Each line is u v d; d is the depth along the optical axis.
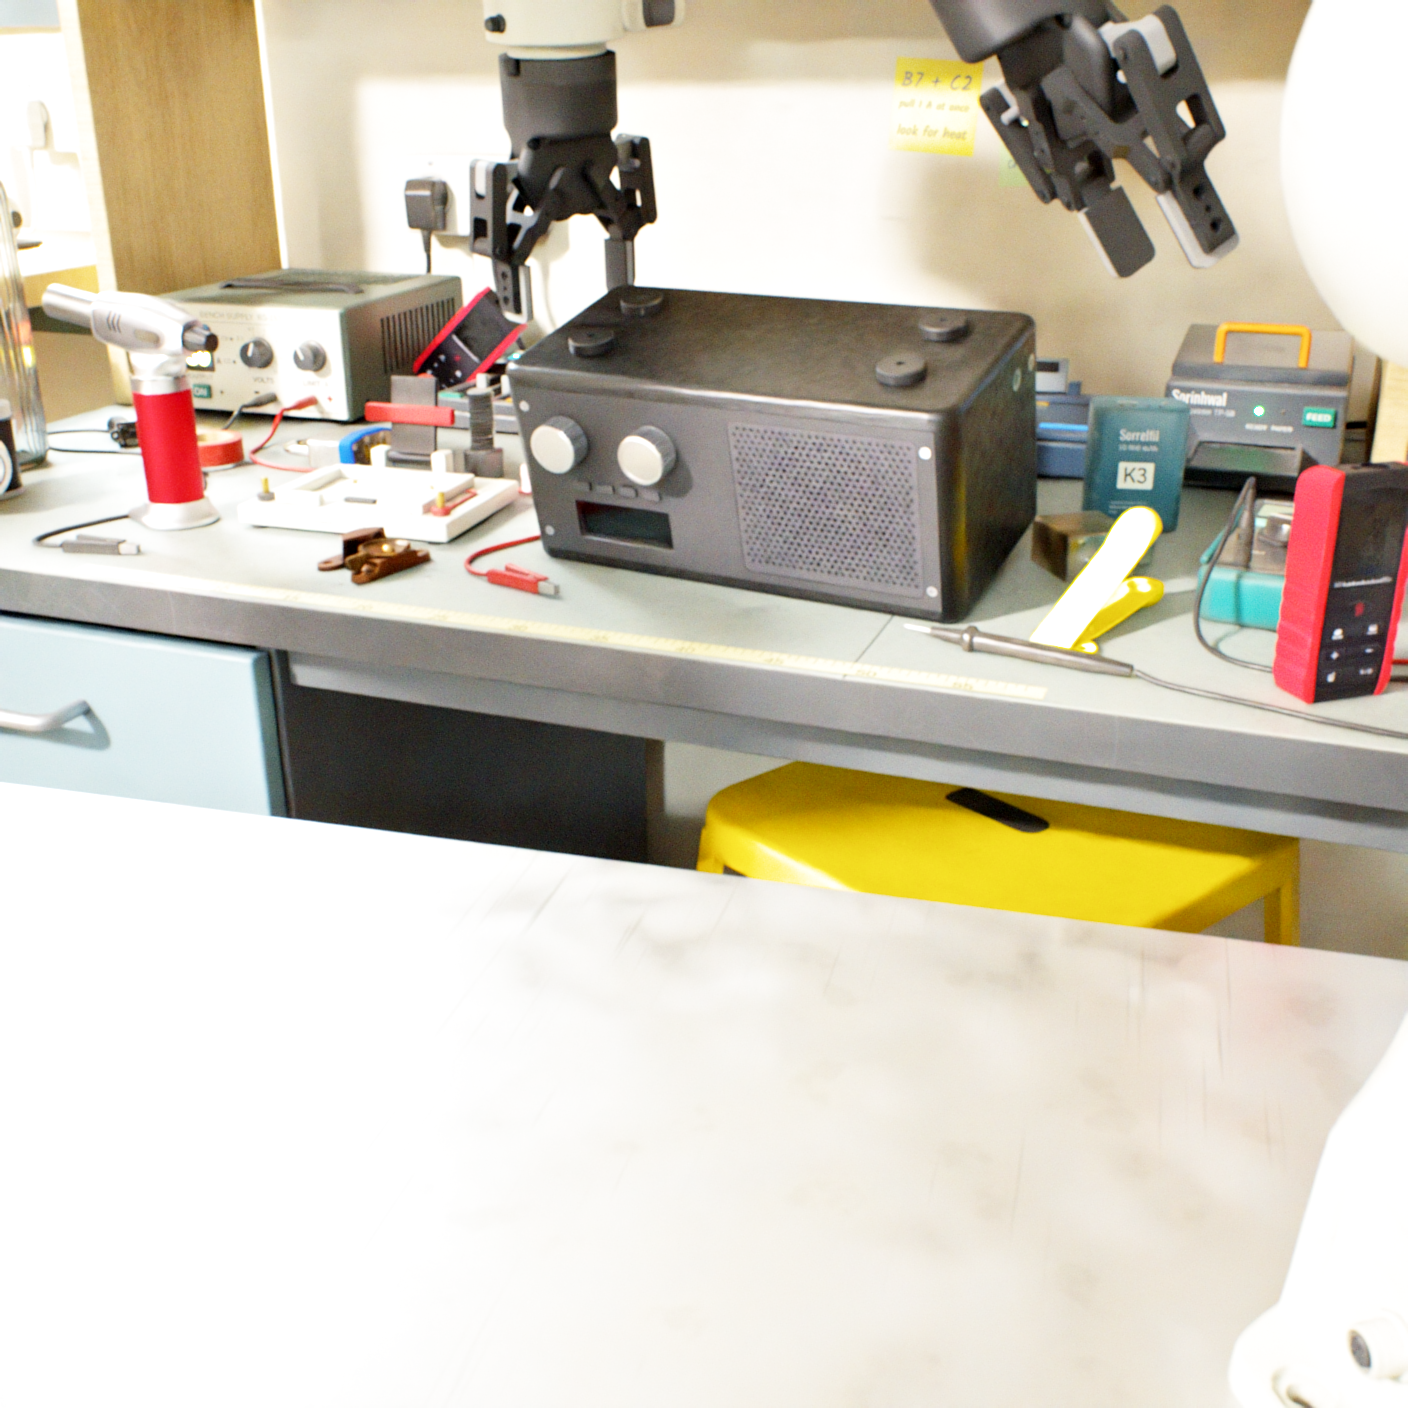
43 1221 0.505
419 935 0.666
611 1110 0.555
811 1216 0.504
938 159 1.373
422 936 0.666
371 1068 0.580
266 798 1.001
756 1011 0.612
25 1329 0.462
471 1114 0.554
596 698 0.913
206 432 1.245
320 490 1.098
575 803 1.445
